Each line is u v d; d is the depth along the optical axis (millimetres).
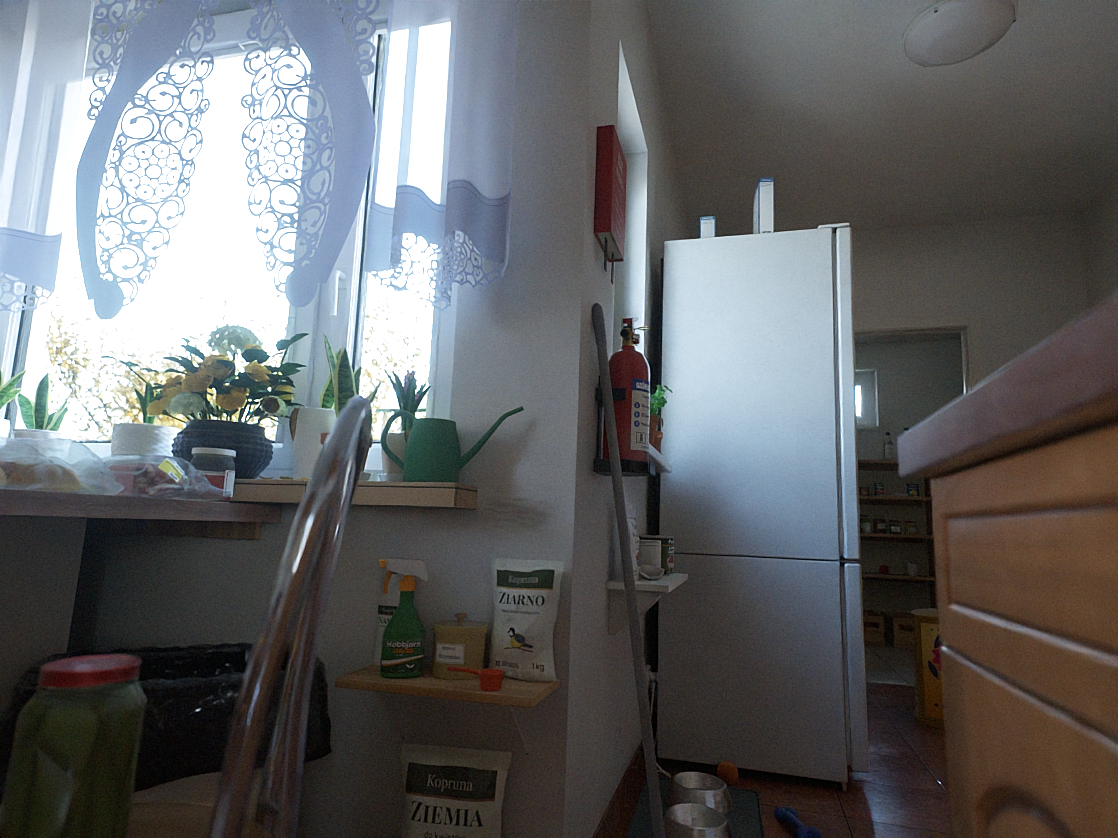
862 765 2110
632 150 2493
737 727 2218
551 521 1427
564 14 1610
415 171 1475
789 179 3606
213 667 1375
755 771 2270
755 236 2453
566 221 1526
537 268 1527
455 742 1408
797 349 2352
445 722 1421
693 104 3011
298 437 1600
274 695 1141
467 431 1510
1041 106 2973
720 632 2276
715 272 2471
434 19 1551
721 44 2647
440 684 1271
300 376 1792
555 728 1359
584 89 1566
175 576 1653
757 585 2268
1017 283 3895
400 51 1633
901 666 4341
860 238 4159
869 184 3634
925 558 5597
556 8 1618
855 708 2138
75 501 1109
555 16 1616
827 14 2487
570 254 1511
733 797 2027
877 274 4100
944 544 560
